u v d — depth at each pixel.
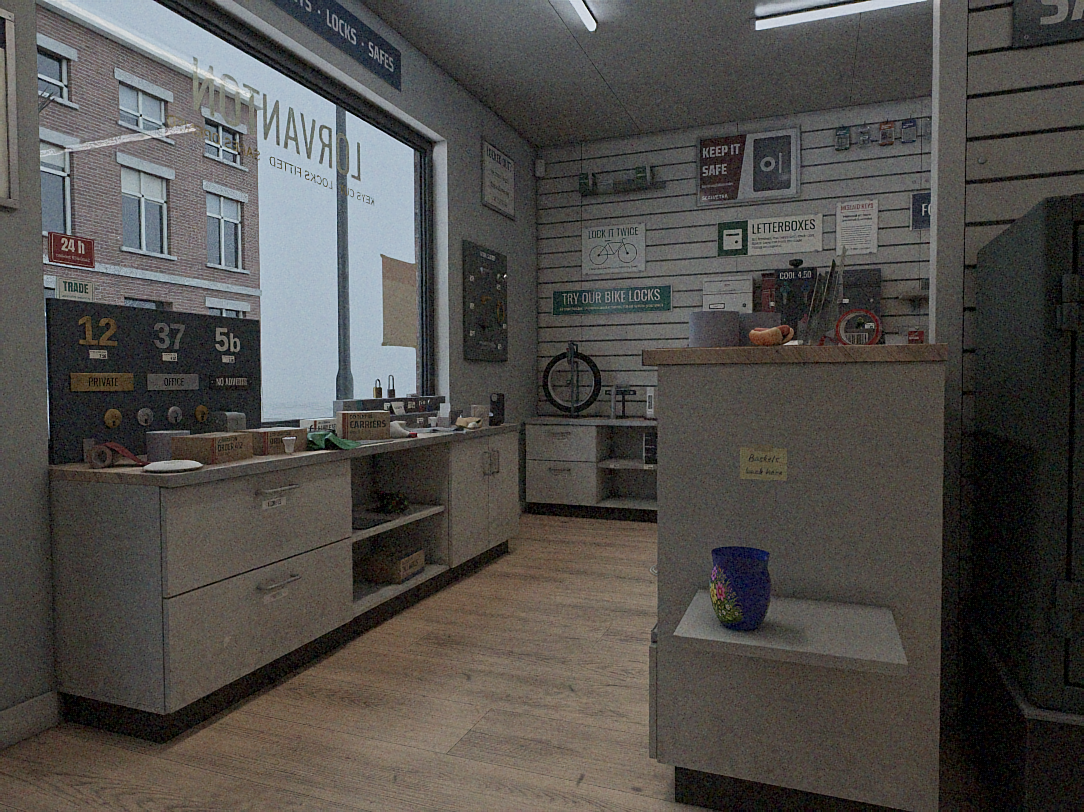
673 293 4.468
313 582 2.091
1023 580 1.252
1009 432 1.350
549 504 4.487
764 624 1.173
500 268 4.184
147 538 1.635
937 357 1.215
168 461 1.712
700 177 4.376
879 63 3.515
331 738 1.692
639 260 4.533
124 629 1.672
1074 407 1.157
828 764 1.304
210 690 1.737
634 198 4.538
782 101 3.989
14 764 1.583
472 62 3.484
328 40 2.726
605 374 4.647
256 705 1.867
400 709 1.840
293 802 1.435
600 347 4.653
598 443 4.361
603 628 2.436
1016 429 1.303
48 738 1.698
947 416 1.699
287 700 1.896
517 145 4.461
